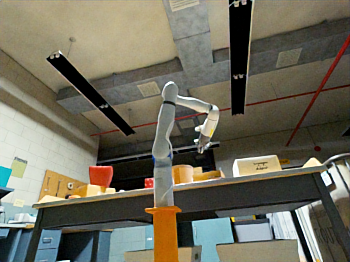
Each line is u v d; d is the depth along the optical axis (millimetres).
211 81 3629
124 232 3912
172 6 2400
